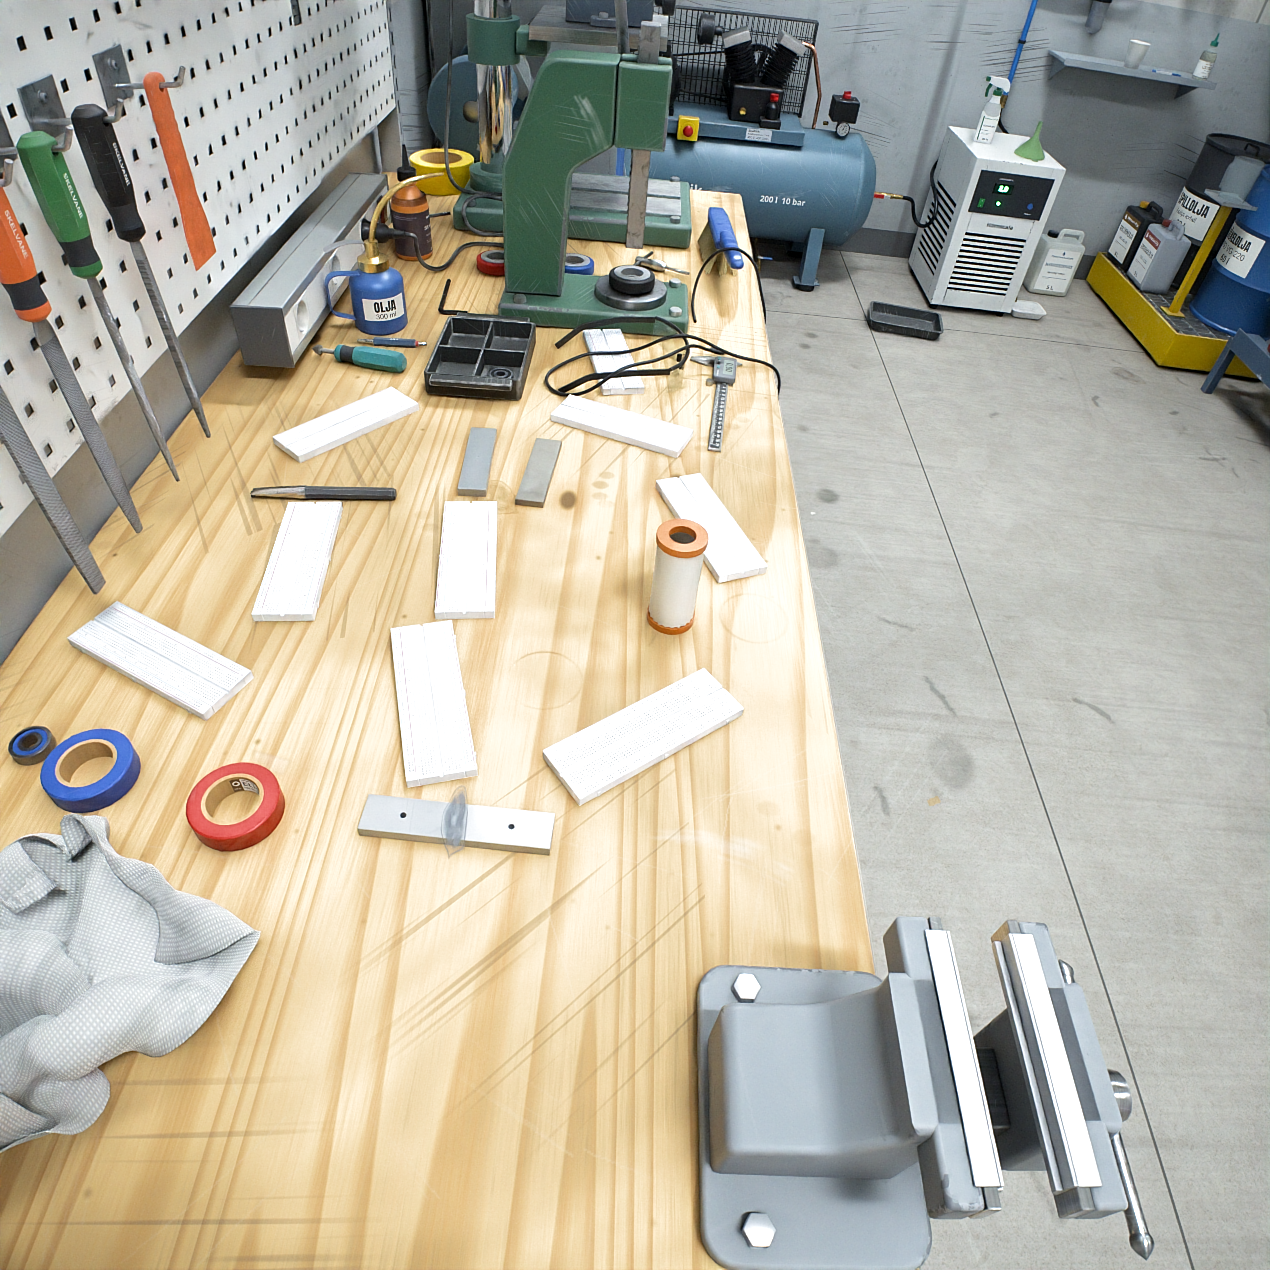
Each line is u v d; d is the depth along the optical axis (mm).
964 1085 387
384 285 1069
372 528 833
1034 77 3308
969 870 1628
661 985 537
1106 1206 355
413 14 1721
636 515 879
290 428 946
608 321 1113
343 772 632
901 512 2445
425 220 1257
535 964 541
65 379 604
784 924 573
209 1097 468
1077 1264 1167
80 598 736
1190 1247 1187
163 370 914
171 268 815
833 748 684
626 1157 466
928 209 3542
